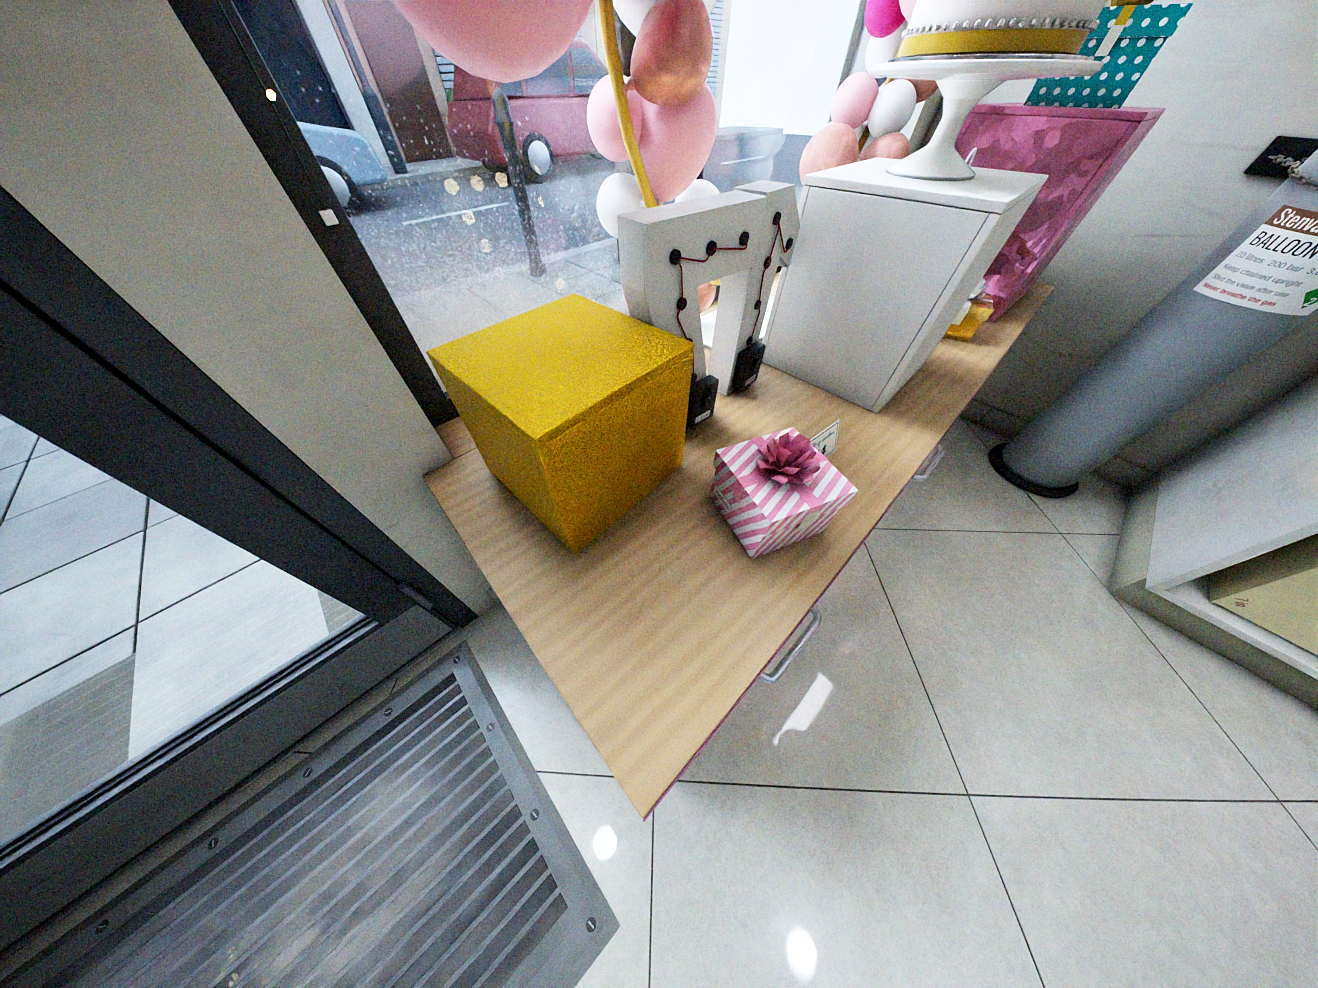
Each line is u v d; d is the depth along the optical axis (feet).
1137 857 1.806
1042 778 2.043
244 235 0.956
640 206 1.670
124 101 0.736
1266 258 2.009
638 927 1.719
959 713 2.276
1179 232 2.566
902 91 2.116
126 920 1.730
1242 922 1.631
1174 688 2.318
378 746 2.220
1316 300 1.975
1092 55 1.926
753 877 1.822
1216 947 1.586
